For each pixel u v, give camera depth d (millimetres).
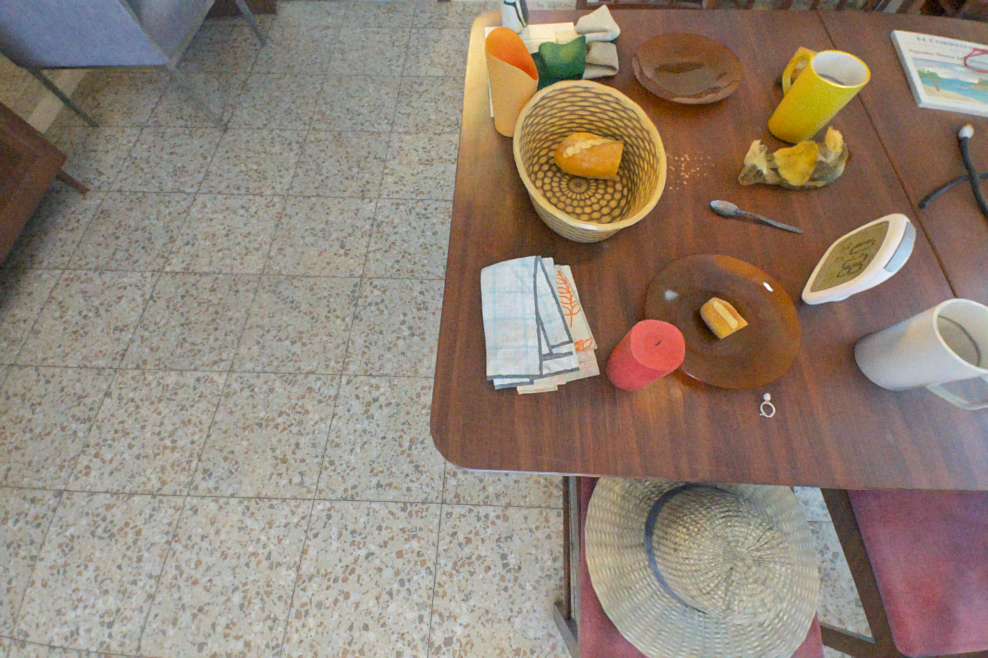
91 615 986
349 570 1017
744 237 514
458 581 1003
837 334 457
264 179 1568
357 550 1035
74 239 1460
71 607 993
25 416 1194
